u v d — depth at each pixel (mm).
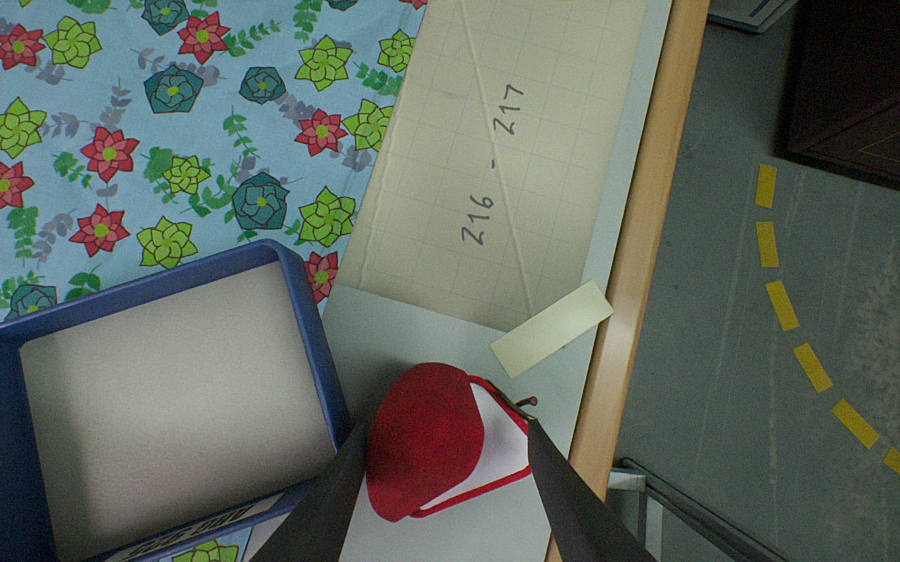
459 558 180
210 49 214
